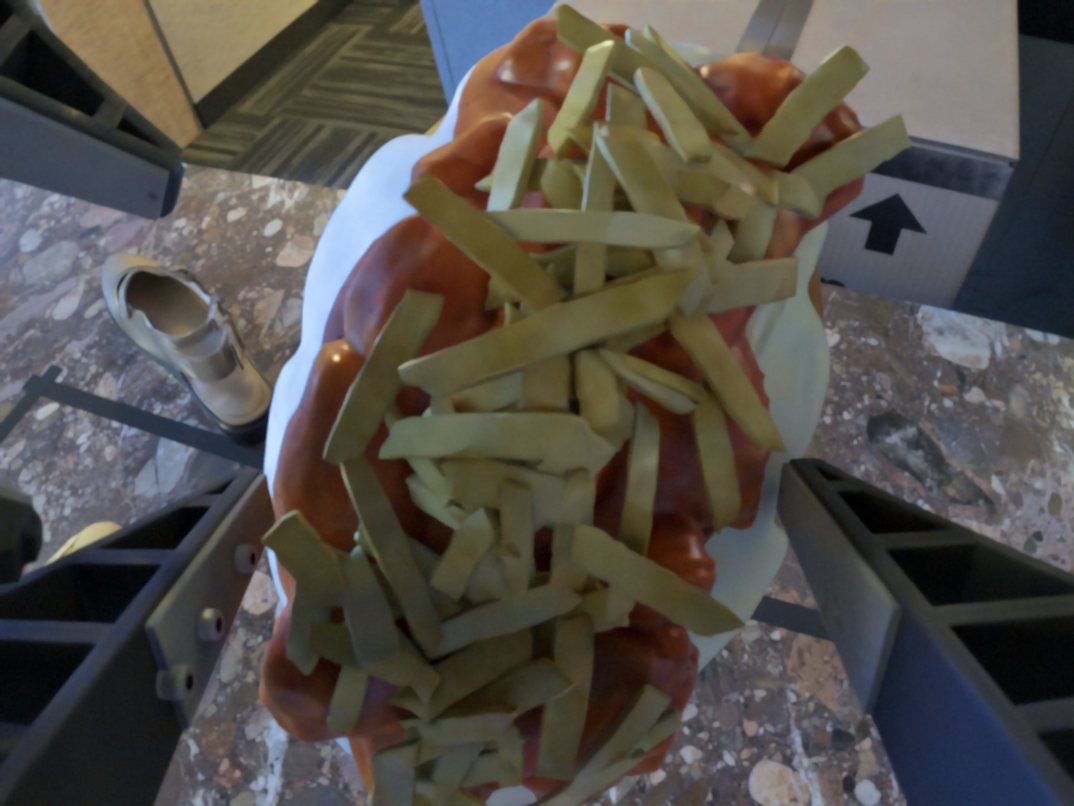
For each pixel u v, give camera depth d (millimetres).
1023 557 73
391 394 74
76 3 1874
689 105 81
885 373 512
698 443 77
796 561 437
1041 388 492
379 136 2296
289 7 2616
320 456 82
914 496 454
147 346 571
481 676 80
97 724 58
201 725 409
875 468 469
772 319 96
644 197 70
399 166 102
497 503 73
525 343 69
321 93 2495
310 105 2454
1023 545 427
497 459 74
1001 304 1581
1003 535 432
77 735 55
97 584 78
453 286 80
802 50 626
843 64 85
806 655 403
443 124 102
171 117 2300
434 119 2323
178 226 687
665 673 89
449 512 78
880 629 69
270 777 389
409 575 79
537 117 77
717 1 690
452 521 78
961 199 561
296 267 634
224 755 398
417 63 2552
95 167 80
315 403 81
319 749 396
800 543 92
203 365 483
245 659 431
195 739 404
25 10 79
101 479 519
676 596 74
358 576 79
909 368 513
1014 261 1472
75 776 54
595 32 81
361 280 85
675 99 78
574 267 76
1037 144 1241
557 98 89
